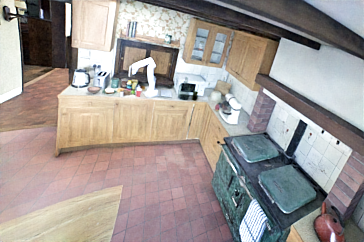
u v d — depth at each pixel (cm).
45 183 176.4
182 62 300.7
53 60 403.6
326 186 153.1
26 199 164.3
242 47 265.7
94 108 203.8
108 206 108.2
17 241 92.5
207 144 266.5
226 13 108.4
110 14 201.7
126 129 232.9
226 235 170.6
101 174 194.5
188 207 187.3
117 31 236.4
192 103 268.0
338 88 143.6
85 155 211.6
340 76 143.4
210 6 102.1
